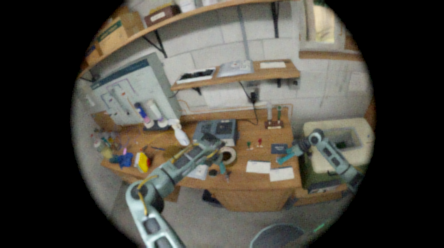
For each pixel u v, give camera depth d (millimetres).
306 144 570
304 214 1101
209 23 643
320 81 762
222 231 1185
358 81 675
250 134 935
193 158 458
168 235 217
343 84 729
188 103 1049
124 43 532
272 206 1012
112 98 966
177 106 1027
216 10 589
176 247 196
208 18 624
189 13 439
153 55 757
